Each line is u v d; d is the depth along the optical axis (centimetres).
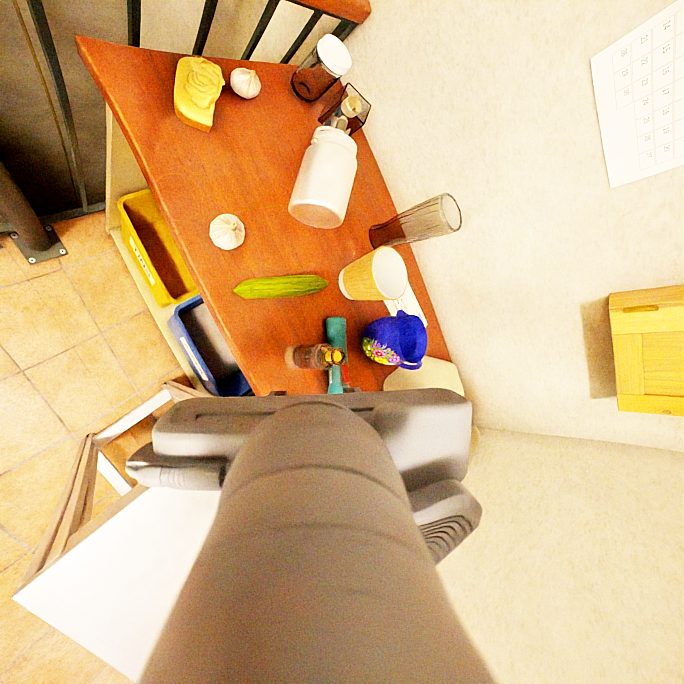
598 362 62.4
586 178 48.4
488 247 68.2
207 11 42.9
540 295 65.1
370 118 69.7
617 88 40.4
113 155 56.7
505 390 84.0
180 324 84.3
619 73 39.6
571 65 42.4
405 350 66.6
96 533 33.9
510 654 43.0
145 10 101.2
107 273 96.1
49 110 131.2
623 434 65.2
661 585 43.2
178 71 40.0
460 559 60.3
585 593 45.6
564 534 55.0
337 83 67.4
